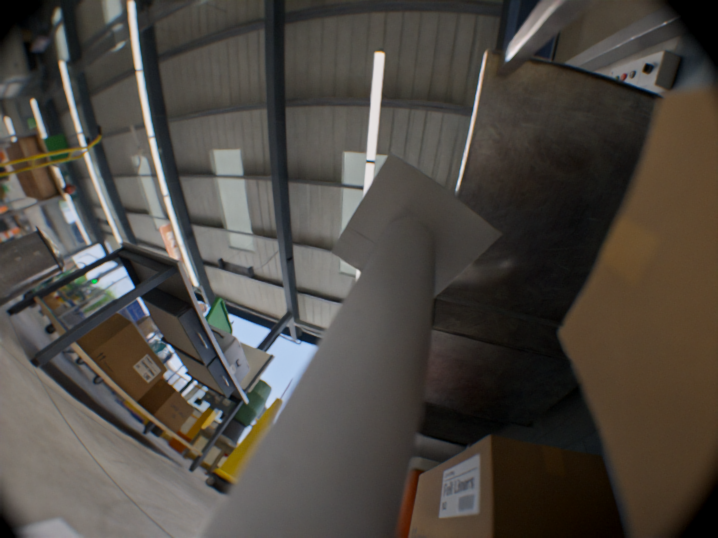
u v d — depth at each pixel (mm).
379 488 125
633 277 139
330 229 4564
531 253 585
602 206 446
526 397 688
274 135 3382
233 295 7058
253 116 3756
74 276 1056
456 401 819
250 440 1833
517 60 306
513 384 675
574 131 394
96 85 4313
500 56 362
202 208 5452
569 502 260
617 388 135
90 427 579
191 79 3609
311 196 4294
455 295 748
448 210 503
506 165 497
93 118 4789
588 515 236
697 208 83
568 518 240
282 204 4257
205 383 1943
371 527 105
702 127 71
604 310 170
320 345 242
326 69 2971
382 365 199
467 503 339
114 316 1132
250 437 1855
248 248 5820
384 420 161
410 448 163
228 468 1572
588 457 322
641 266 131
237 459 1659
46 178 1345
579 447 551
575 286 578
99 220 5877
